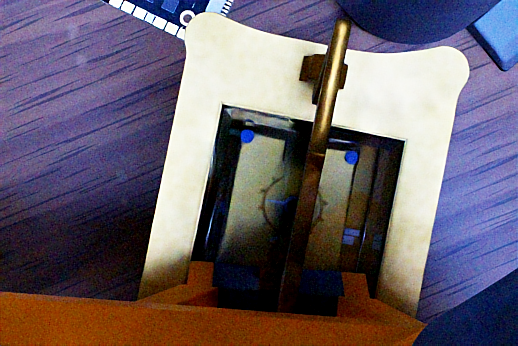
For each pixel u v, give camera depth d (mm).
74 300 237
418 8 351
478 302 131
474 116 421
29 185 415
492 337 126
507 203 421
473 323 129
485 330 128
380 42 421
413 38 400
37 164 416
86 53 417
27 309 231
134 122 417
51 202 415
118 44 418
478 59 422
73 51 417
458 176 420
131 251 416
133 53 418
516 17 411
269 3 420
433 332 130
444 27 378
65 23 417
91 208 416
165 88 418
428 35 393
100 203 416
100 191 416
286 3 420
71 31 417
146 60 418
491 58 421
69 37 417
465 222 420
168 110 418
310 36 420
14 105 416
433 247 420
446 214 420
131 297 416
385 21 386
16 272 414
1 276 414
